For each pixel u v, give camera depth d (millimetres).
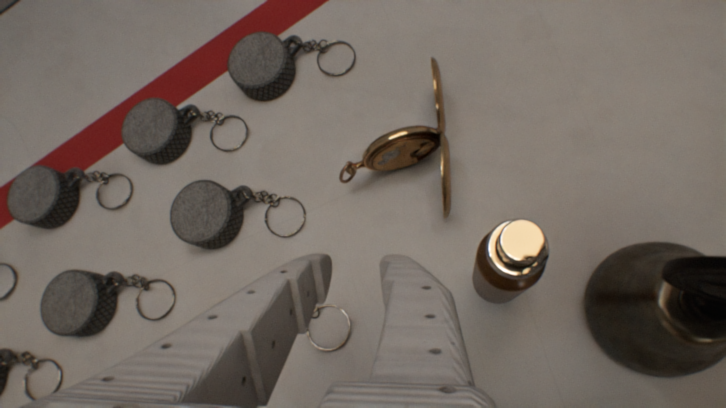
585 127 205
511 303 195
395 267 101
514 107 214
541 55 217
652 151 198
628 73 207
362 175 221
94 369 226
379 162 201
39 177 239
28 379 232
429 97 223
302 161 229
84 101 263
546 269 196
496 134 213
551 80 213
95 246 241
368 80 231
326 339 207
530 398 186
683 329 142
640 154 198
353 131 227
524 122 211
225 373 77
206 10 260
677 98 200
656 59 206
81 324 216
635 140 200
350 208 218
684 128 197
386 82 229
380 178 219
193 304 223
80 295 220
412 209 212
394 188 216
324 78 236
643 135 200
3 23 289
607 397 181
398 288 92
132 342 225
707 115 197
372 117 226
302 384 205
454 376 66
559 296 192
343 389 51
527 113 212
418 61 228
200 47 255
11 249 251
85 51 271
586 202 198
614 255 177
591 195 199
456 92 221
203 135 243
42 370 231
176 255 231
